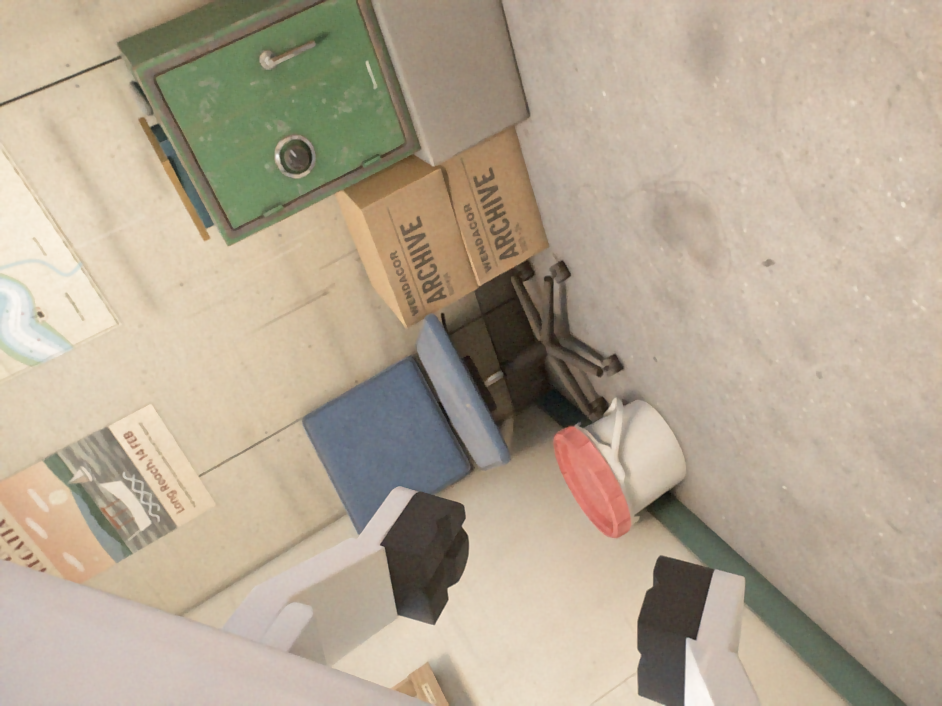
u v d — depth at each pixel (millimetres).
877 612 1856
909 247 1268
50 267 2332
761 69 1369
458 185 2363
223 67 1926
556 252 2527
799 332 1604
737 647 151
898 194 1239
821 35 1232
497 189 2417
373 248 2347
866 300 1401
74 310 2398
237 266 2537
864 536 1751
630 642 2272
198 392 2640
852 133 1262
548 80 2053
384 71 2074
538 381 3187
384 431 2777
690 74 1537
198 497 2776
